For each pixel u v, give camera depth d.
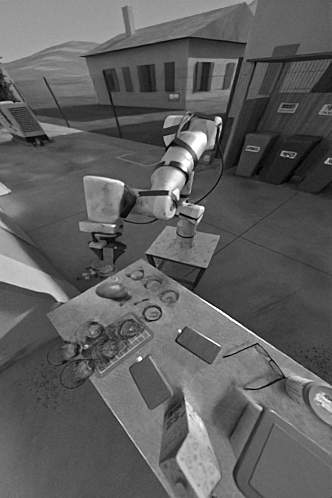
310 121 2.575
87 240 2.154
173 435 0.356
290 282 1.630
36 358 1.238
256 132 2.715
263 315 1.412
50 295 0.973
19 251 1.375
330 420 0.390
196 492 0.267
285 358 0.562
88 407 1.043
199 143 0.447
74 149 5.182
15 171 3.985
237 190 2.990
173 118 0.484
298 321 1.370
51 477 0.861
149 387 0.495
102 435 0.958
